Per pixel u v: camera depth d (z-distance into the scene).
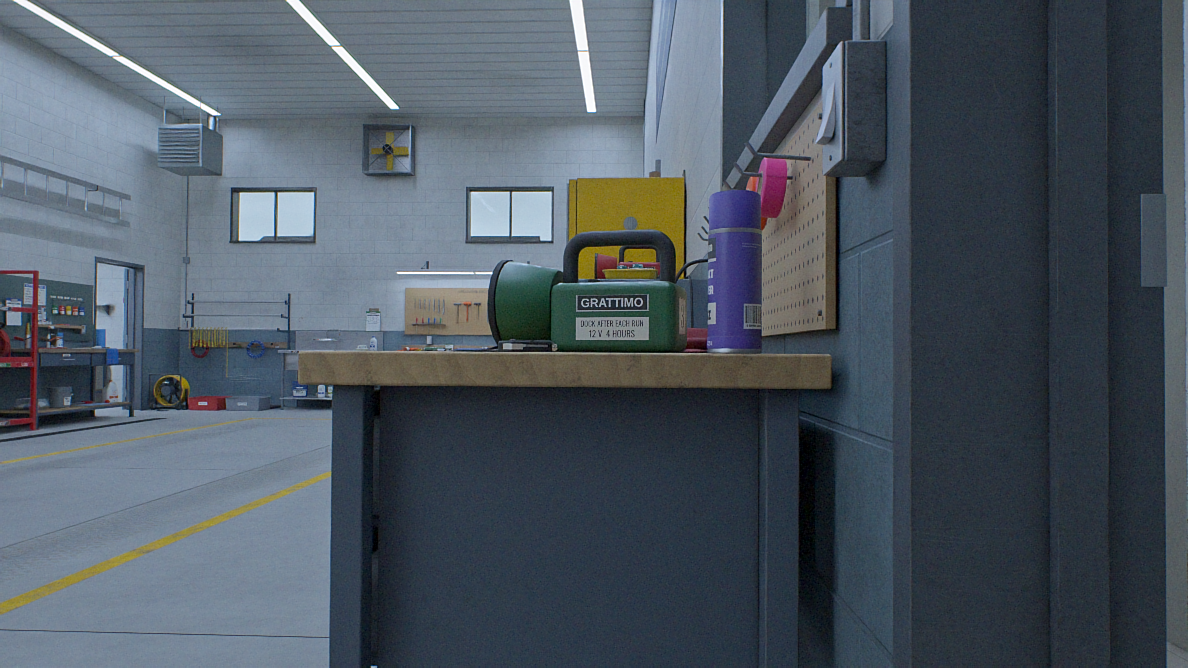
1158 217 0.677
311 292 12.529
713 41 2.349
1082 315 0.666
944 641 0.680
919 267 0.687
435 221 12.459
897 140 0.719
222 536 3.798
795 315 1.103
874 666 0.802
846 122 0.775
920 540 0.682
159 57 9.991
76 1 8.395
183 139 11.435
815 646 1.051
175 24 8.973
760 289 0.966
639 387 0.909
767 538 0.925
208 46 9.616
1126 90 0.681
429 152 12.484
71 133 10.133
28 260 9.417
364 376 0.920
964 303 0.684
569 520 0.981
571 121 12.389
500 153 12.432
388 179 12.506
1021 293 0.682
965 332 0.684
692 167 3.082
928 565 0.682
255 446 7.344
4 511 4.347
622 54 9.790
